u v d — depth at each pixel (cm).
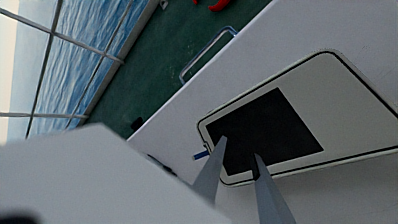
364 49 11.8
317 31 13.7
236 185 15.2
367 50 11.7
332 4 13.2
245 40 18.0
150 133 28.7
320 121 11.4
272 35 16.1
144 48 133.1
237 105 15.6
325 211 12.7
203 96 21.4
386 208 10.7
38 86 131.8
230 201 18.0
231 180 15.5
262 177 7.5
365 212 11.3
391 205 10.6
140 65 135.7
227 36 81.8
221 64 19.8
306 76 12.1
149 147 28.7
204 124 18.0
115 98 163.9
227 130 16.2
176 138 24.3
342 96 10.7
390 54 11.0
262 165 8.9
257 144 14.2
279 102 13.2
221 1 79.3
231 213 17.8
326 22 13.4
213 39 22.7
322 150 11.2
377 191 11.0
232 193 17.9
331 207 12.5
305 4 14.4
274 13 16.1
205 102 21.1
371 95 9.8
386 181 10.8
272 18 16.2
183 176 22.9
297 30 14.7
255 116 14.4
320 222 12.9
